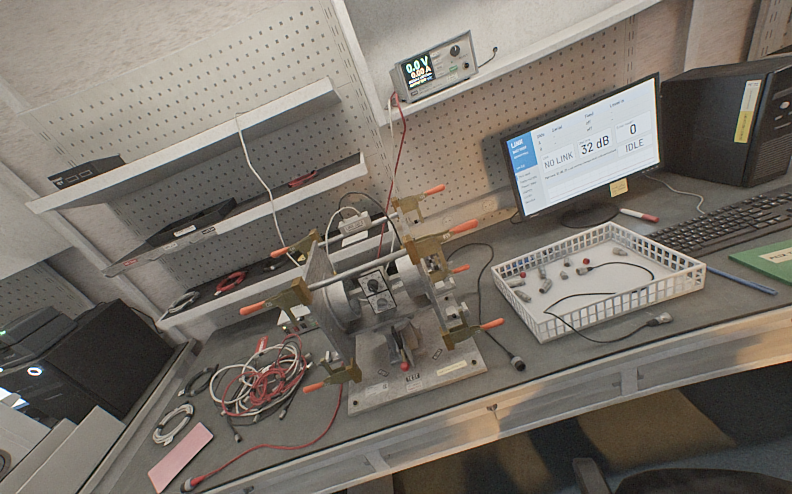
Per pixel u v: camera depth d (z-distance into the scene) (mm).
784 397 1278
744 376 1367
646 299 806
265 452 873
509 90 1204
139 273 1479
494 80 1183
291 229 1384
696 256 887
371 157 1273
